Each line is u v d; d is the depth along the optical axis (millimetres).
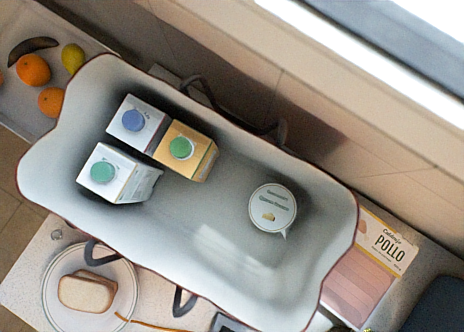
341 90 280
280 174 634
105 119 511
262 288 563
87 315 633
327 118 399
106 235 387
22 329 1360
